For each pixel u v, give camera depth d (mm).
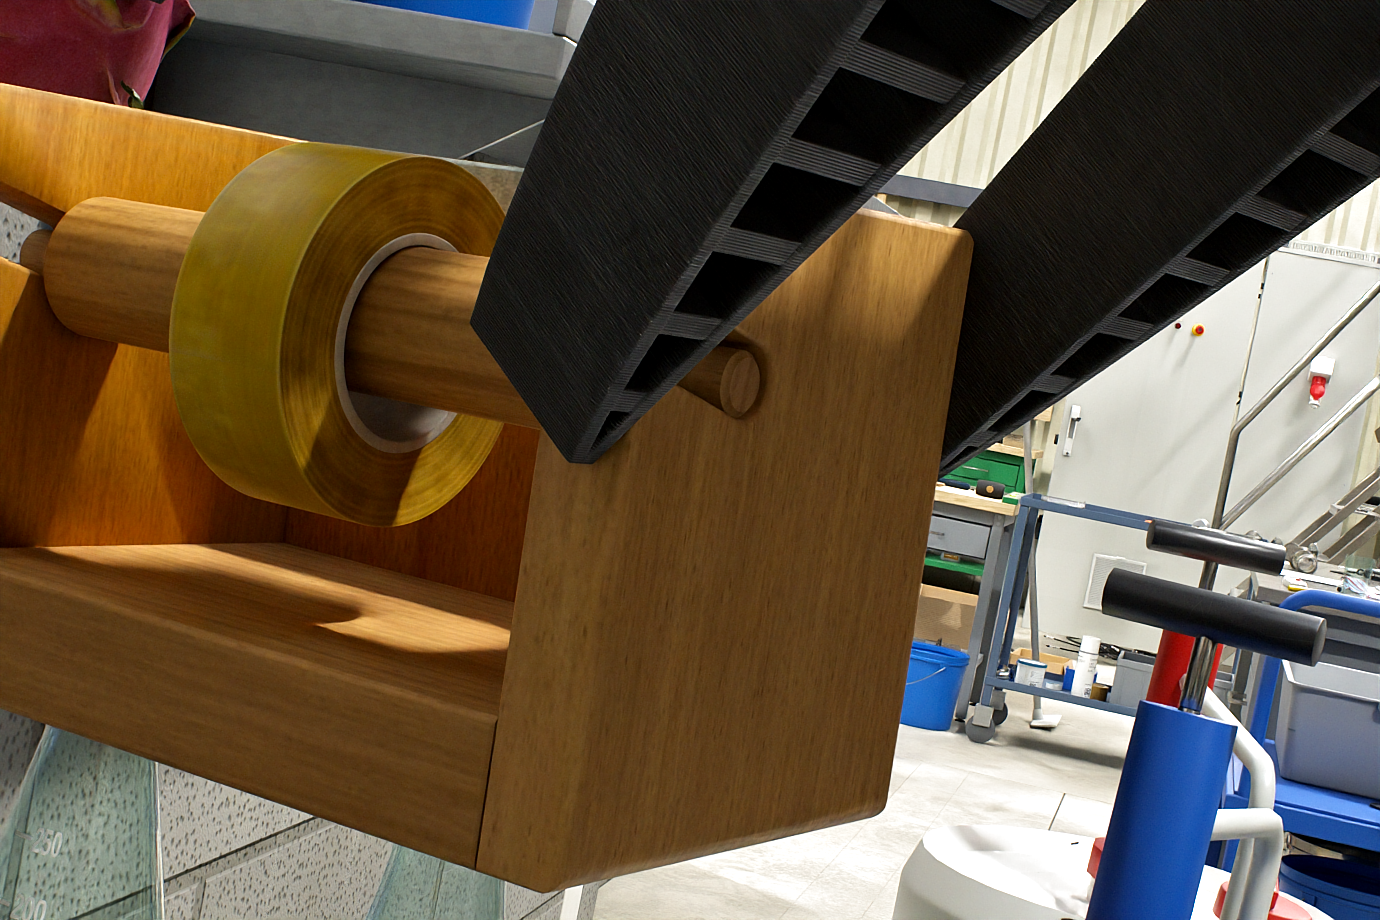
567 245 242
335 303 288
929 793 6817
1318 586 5073
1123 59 305
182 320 290
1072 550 11098
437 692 273
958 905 1859
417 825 270
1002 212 314
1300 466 11019
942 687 8036
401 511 306
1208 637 1183
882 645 312
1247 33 296
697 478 267
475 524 355
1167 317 320
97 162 331
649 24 225
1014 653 9676
